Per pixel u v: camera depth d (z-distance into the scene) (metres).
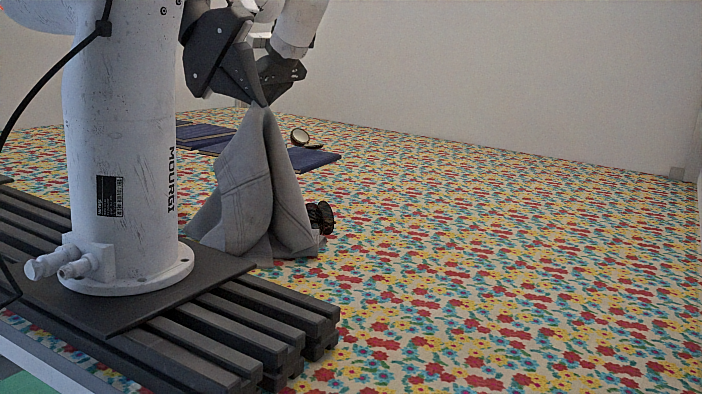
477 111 1.553
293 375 0.454
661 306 0.639
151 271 0.504
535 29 1.427
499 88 1.507
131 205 0.476
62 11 0.442
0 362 1.878
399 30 1.628
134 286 0.482
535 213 0.963
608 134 1.386
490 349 0.523
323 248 0.740
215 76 0.683
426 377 0.473
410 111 1.663
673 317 0.614
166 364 0.409
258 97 0.669
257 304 0.503
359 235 0.797
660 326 0.591
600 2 1.335
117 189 0.467
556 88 1.429
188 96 1.803
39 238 0.606
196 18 0.663
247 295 0.511
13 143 1.203
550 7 1.397
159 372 0.428
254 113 0.667
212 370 0.396
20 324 0.510
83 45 0.406
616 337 0.562
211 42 0.663
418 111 1.649
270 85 1.103
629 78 1.336
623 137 1.369
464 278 0.677
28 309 0.508
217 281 0.521
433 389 0.457
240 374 0.403
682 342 0.561
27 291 0.477
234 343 0.447
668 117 1.309
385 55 1.669
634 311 0.622
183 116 1.704
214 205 0.712
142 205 0.481
